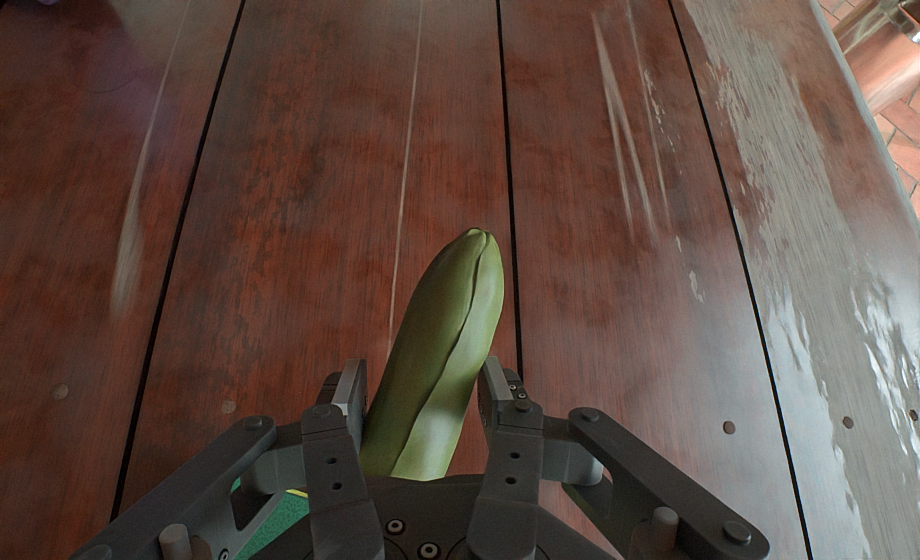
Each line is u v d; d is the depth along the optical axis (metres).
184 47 0.363
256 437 0.115
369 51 0.394
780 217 0.410
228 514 0.102
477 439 0.289
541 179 0.375
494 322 0.159
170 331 0.280
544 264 0.346
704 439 0.316
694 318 0.352
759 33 0.517
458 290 0.150
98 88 0.335
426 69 0.397
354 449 0.103
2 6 0.351
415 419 0.148
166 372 0.271
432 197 0.349
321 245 0.319
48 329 0.267
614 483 0.107
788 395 0.341
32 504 0.233
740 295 0.369
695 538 0.084
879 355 0.372
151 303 0.285
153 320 0.281
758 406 0.334
